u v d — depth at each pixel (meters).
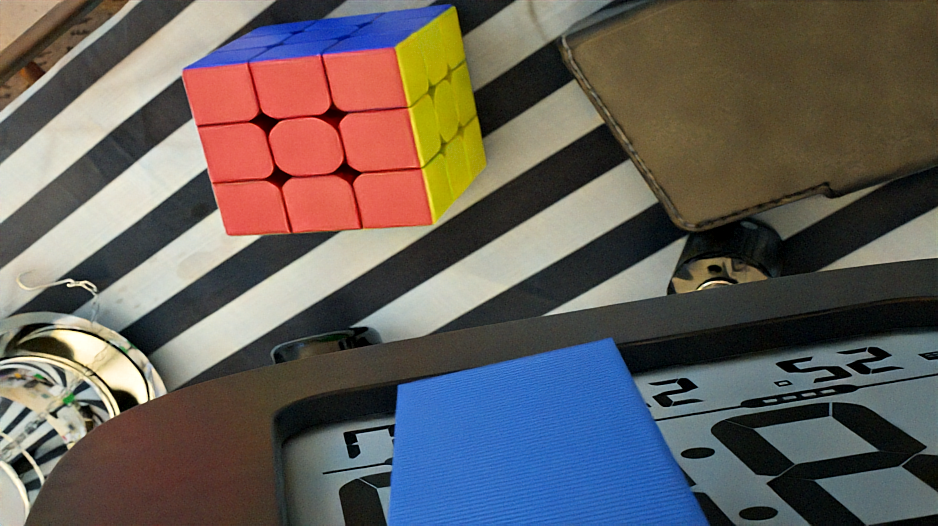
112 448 0.105
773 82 0.352
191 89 0.384
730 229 0.388
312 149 0.378
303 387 0.111
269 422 0.104
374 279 0.454
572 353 0.070
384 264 0.450
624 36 0.361
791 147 0.357
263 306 0.475
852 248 0.392
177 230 0.474
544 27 0.396
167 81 0.450
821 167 0.357
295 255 0.461
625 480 0.054
